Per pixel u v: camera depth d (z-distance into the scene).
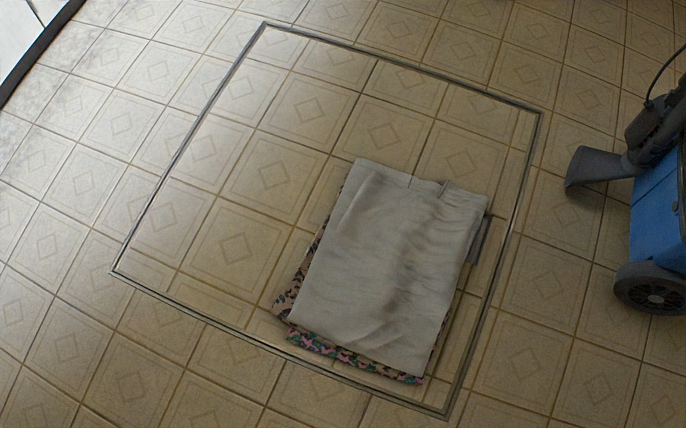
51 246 0.880
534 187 0.929
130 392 0.779
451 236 0.848
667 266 0.688
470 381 0.792
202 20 1.095
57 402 0.765
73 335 0.814
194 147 0.960
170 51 1.060
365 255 0.848
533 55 1.057
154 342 0.814
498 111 0.995
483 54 1.054
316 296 0.815
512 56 1.054
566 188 0.928
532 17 1.106
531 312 0.836
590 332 0.819
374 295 0.802
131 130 0.978
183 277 0.859
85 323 0.824
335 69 1.032
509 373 0.796
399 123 0.980
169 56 1.054
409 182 0.916
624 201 0.918
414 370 0.765
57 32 1.095
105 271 0.862
